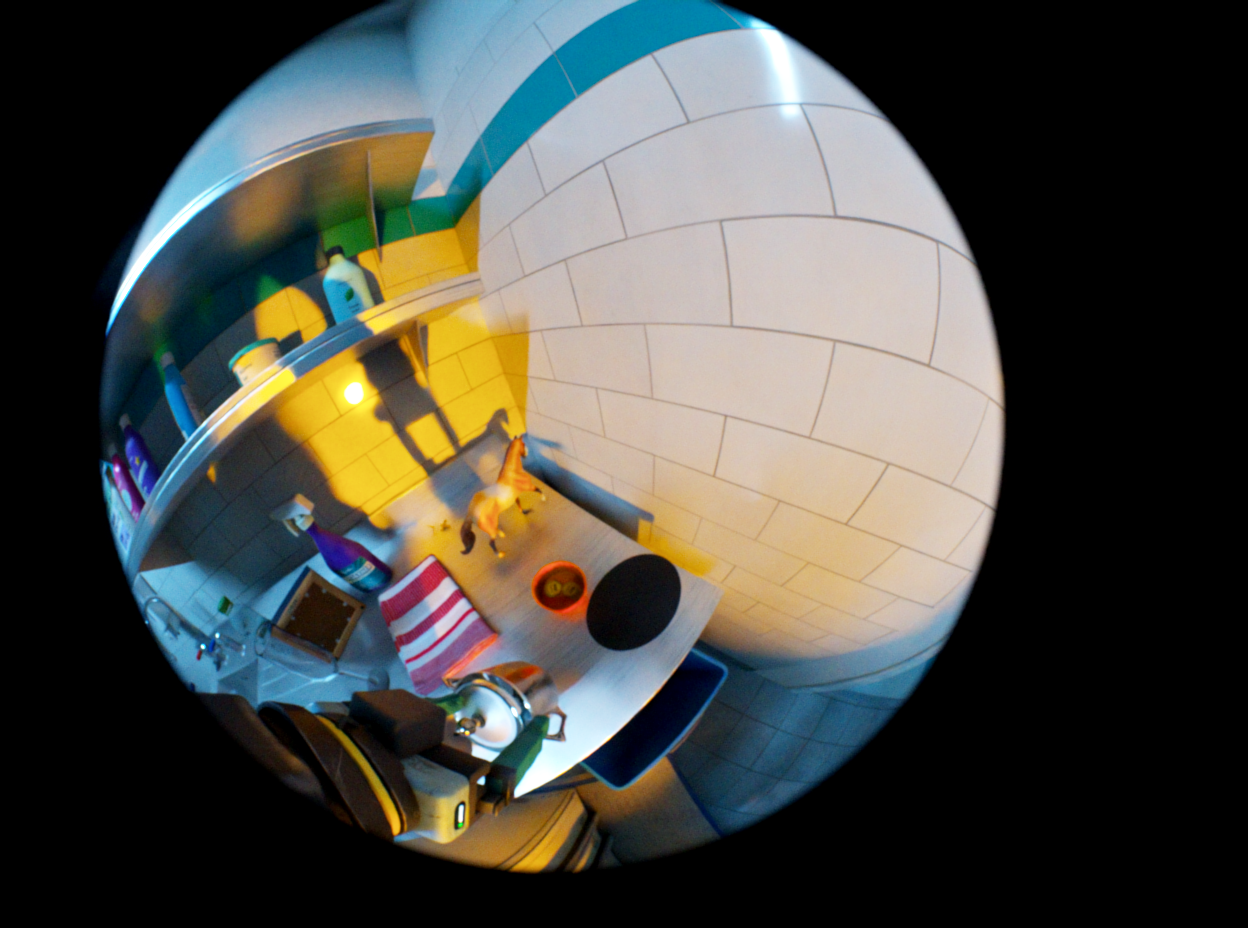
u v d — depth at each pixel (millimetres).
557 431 536
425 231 362
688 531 353
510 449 409
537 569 343
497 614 281
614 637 165
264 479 248
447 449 542
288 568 277
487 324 523
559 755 87
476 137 198
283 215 118
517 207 258
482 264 404
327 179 122
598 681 170
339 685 132
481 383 561
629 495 446
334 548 274
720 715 275
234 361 120
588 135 128
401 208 307
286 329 242
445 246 404
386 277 349
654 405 292
